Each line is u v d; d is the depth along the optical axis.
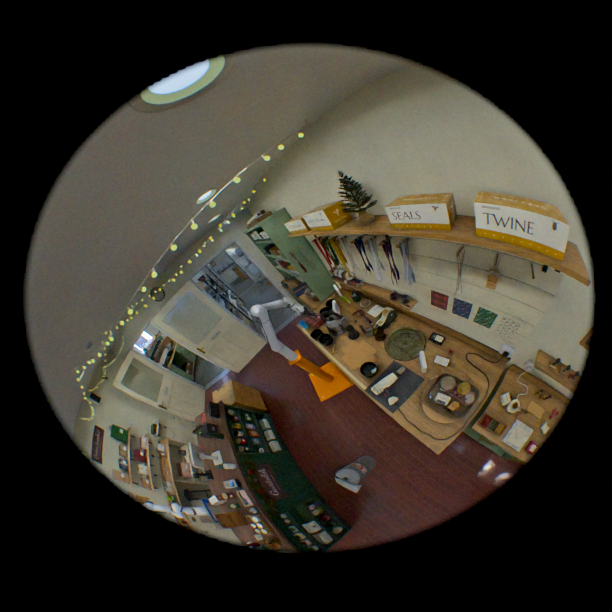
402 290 1.021
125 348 1.801
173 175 0.303
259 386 2.450
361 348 1.208
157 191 0.315
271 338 1.238
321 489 0.774
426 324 1.044
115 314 0.937
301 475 0.969
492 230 0.218
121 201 0.194
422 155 0.295
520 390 0.288
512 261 0.272
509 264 0.290
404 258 0.695
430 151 0.260
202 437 1.052
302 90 0.141
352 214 0.851
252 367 2.898
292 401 1.974
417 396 0.722
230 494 0.407
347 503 0.514
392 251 0.824
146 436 0.921
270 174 1.029
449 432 0.433
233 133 0.273
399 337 1.099
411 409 0.681
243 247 2.426
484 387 0.485
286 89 0.124
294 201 1.172
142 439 0.800
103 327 0.733
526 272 0.229
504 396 0.348
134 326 1.855
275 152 0.636
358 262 1.205
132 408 1.208
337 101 0.232
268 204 1.569
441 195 0.337
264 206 1.693
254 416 1.629
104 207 0.145
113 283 0.535
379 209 0.674
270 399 2.149
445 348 0.832
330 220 0.788
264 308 1.117
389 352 1.049
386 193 0.563
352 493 0.630
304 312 1.434
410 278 0.773
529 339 0.289
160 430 1.340
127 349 1.820
